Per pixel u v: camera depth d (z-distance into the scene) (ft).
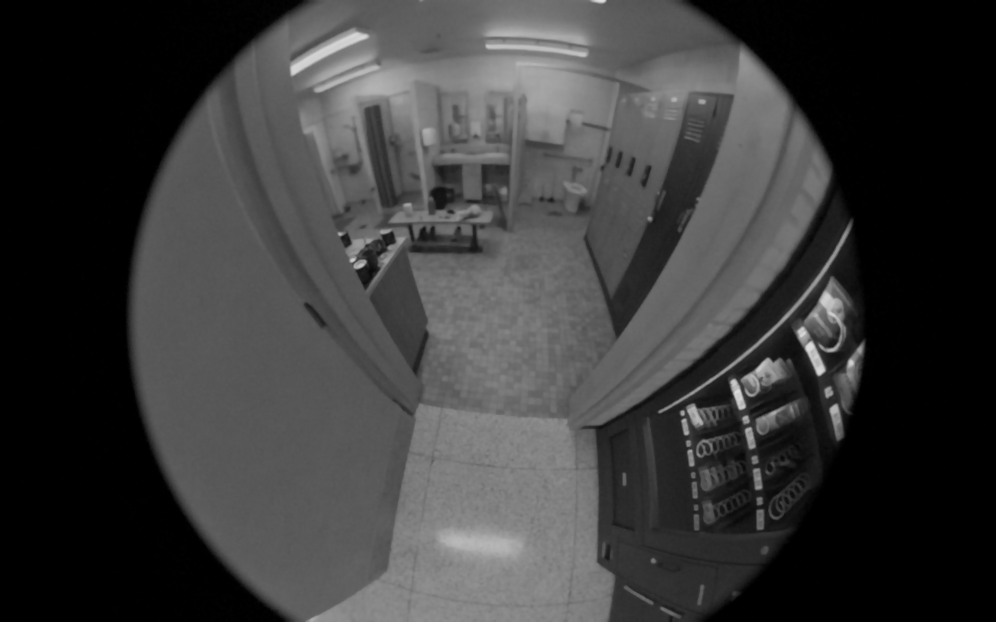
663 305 1.849
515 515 3.169
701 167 2.295
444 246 8.714
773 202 0.552
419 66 6.704
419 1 1.600
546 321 6.247
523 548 2.718
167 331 0.327
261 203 0.934
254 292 0.991
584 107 8.019
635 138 4.212
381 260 3.422
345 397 2.120
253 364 0.988
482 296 6.848
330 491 1.587
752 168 0.612
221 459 0.547
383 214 11.133
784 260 0.753
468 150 10.647
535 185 12.080
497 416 4.505
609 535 2.355
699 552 0.787
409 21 2.473
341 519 1.610
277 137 0.834
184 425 0.347
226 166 0.612
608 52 4.107
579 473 3.665
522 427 4.347
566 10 2.031
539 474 3.702
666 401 2.197
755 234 0.750
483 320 6.235
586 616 1.512
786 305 0.762
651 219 4.015
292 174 1.128
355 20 1.612
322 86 5.212
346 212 12.135
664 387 2.462
